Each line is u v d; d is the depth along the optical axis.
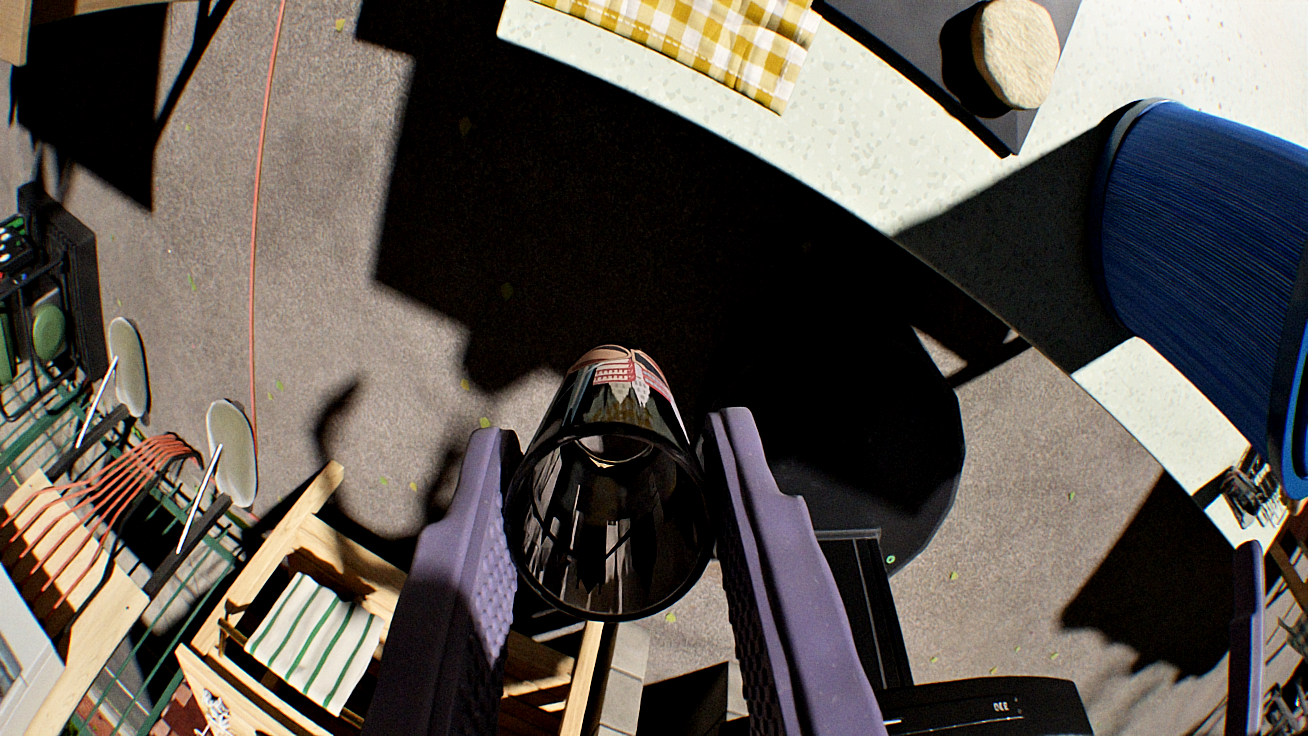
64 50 1.006
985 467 1.244
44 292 1.177
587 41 0.322
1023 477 1.239
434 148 1.110
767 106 0.324
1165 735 1.773
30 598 0.785
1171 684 1.572
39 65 1.025
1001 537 1.327
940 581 1.416
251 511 1.722
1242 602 0.140
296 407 1.480
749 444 0.119
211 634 0.949
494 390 1.346
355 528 1.655
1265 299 0.135
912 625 1.501
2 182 1.303
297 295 1.315
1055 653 1.504
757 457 0.116
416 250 1.217
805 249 1.098
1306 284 0.100
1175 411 0.351
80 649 0.840
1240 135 0.154
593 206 1.126
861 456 0.996
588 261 1.177
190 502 1.698
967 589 1.419
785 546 0.094
